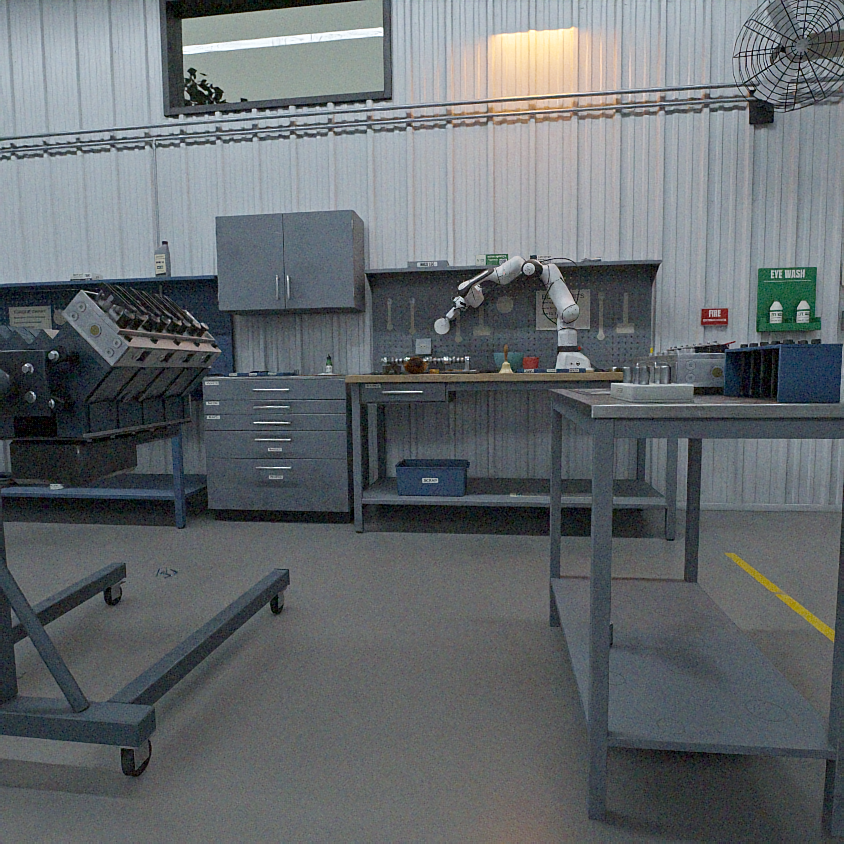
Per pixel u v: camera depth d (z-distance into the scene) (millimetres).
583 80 3575
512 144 3664
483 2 3608
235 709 1559
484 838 1115
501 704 1570
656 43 3502
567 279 3645
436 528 3348
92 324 1422
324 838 1120
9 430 1478
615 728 1170
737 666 1405
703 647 1505
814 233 3484
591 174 3618
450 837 1119
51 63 4002
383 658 1832
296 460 3439
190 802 1217
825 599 2242
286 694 1631
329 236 3544
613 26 3524
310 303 3597
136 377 1562
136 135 3969
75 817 1175
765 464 3639
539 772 1299
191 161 3943
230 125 3879
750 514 3568
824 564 2642
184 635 2006
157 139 3914
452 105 3630
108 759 1356
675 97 3510
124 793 1244
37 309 4129
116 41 3935
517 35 3594
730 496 3687
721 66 3460
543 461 3813
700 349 1581
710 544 2972
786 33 2993
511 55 3616
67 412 1452
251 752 1380
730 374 1335
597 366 3670
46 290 4112
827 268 3493
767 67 3127
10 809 1196
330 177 3811
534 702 1577
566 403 1465
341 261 3548
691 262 3590
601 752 1144
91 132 3947
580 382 3032
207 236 3976
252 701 1597
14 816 1177
